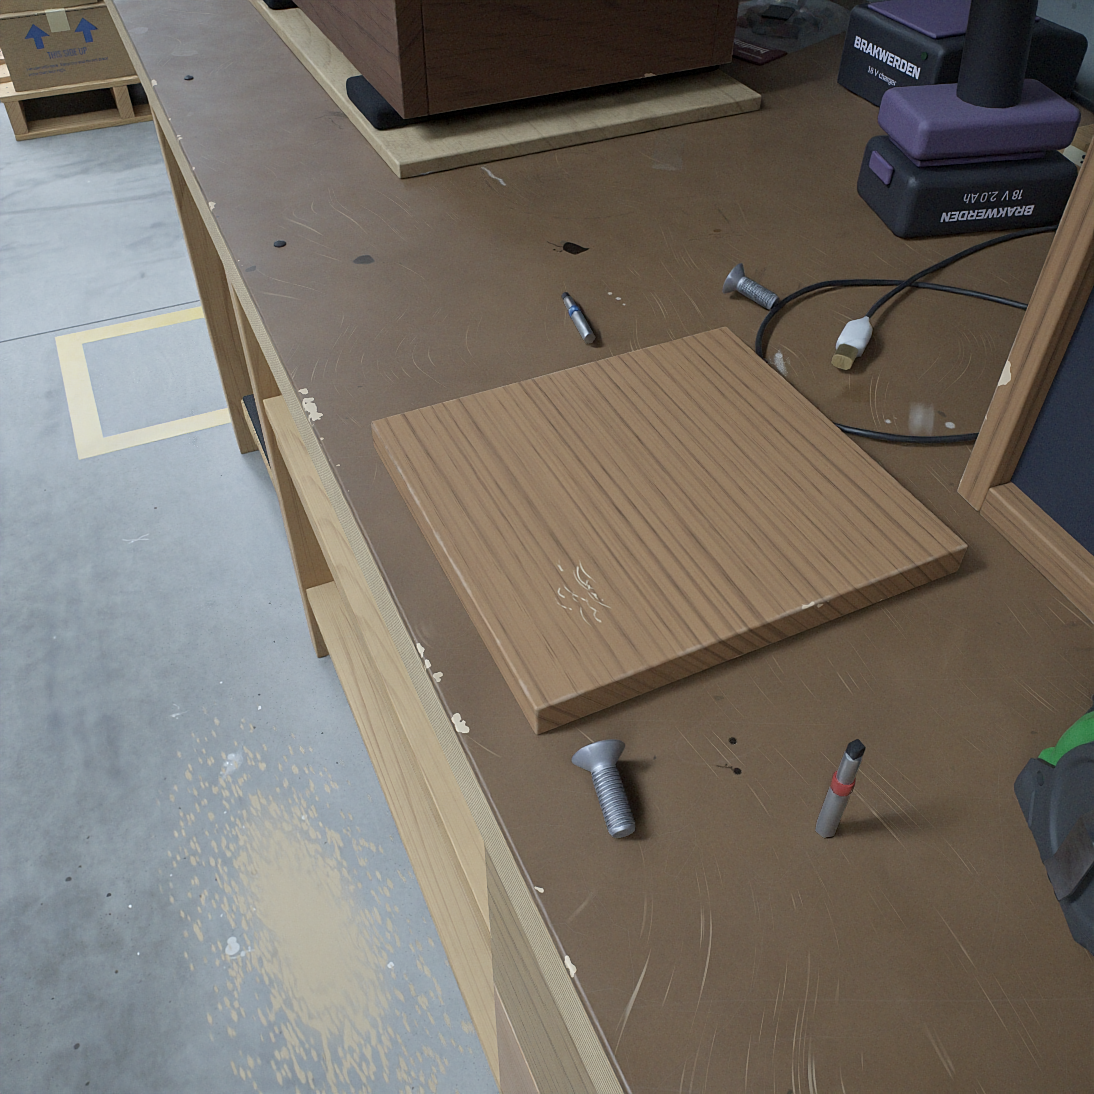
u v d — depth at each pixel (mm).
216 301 1634
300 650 1513
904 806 353
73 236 2430
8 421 1909
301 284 605
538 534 428
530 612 396
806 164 729
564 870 335
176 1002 1144
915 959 315
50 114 2960
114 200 2567
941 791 358
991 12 579
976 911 326
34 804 1324
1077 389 406
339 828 1302
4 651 1509
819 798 356
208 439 1874
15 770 1361
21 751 1383
